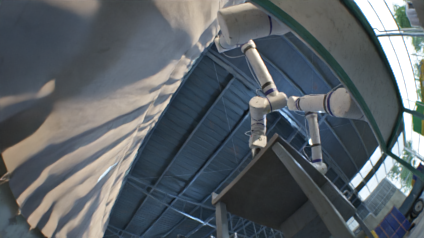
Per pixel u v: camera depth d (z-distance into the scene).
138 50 0.534
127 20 0.336
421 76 1.055
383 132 0.462
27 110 0.174
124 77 0.601
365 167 4.932
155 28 0.494
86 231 1.239
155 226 6.240
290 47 3.531
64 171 0.457
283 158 0.493
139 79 0.761
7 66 0.073
